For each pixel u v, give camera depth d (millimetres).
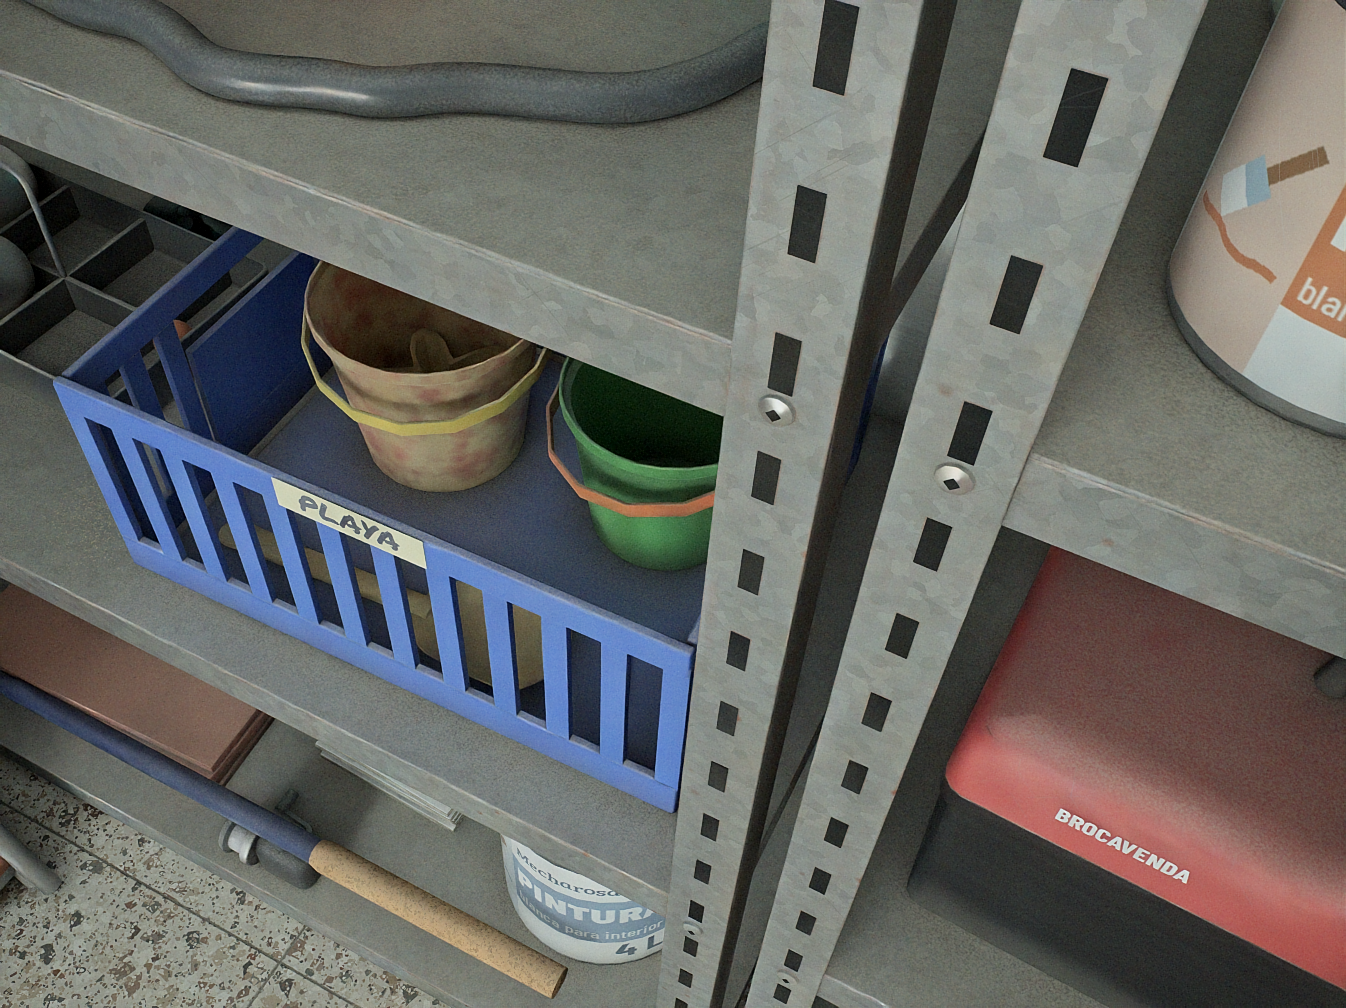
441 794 736
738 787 554
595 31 484
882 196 311
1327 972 526
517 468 862
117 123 439
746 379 377
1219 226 357
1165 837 527
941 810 606
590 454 741
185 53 435
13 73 449
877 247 330
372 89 428
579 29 484
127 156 450
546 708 684
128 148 446
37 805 1237
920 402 351
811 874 579
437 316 875
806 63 295
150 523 790
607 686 637
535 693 749
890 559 403
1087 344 380
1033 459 352
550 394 909
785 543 422
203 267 747
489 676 739
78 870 1197
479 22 484
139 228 977
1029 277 307
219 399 811
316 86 430
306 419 884
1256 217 340
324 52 466
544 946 1068
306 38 472
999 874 613
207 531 721
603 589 800
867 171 308
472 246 398
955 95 465
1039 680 562
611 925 991
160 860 1206
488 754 733
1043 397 330
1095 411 362
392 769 745
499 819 721
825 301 342
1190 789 530
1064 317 310
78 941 1154
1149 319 389
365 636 726
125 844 1215
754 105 455
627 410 833
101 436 725
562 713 680
